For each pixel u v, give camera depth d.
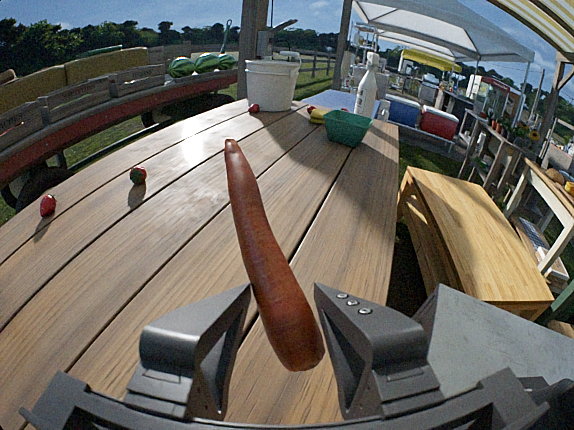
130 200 0.356
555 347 0.239
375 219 0.377
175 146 0.532
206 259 0.282
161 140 0.557
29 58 24.310
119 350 0.174
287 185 0.430
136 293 0.232
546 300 0.714
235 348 0.104
